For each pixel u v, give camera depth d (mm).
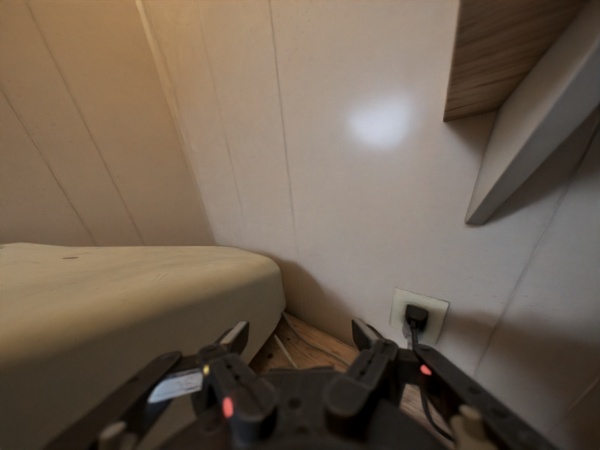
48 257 209
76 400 112
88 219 389
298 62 239
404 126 195
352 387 56
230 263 269
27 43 302
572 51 65
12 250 211
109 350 124
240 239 518
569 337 175
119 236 433
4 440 88
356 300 328
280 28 237
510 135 109
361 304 324
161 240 504
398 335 299
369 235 266
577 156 137
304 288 413
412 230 227
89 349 115
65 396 108
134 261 231
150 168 458
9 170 308
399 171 213
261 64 274
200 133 446
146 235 475
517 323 196
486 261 193
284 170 322
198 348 187
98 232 404
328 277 351
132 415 57
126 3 381
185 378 79
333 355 341
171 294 166
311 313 432
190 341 178
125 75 397
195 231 575
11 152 306
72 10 331
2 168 302
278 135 302
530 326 190
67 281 156
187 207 544
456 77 103
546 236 161
